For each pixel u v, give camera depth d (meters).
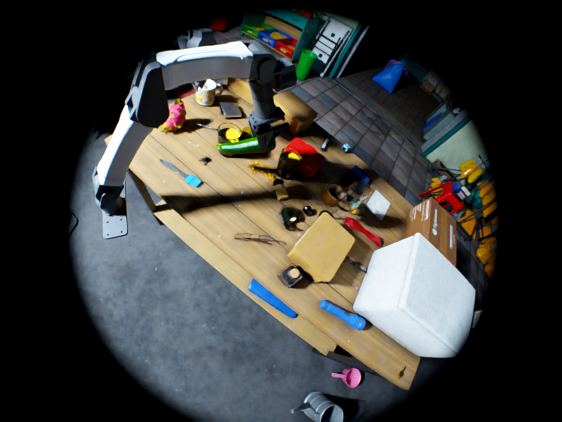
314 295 0.626
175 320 1.082
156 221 1.268
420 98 4.652
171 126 0.662
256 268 0.599
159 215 1.105
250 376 1.090
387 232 0.859
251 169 0.744
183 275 1.199
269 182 0.748
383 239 0.833
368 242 0.796
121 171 0.406
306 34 2.421
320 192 0.816
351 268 0.716
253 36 2.704
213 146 0.730
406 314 0.484
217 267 1.104
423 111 4.192
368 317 0.623
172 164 0.641
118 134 0.339
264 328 1.234
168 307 1.097
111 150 0.357
